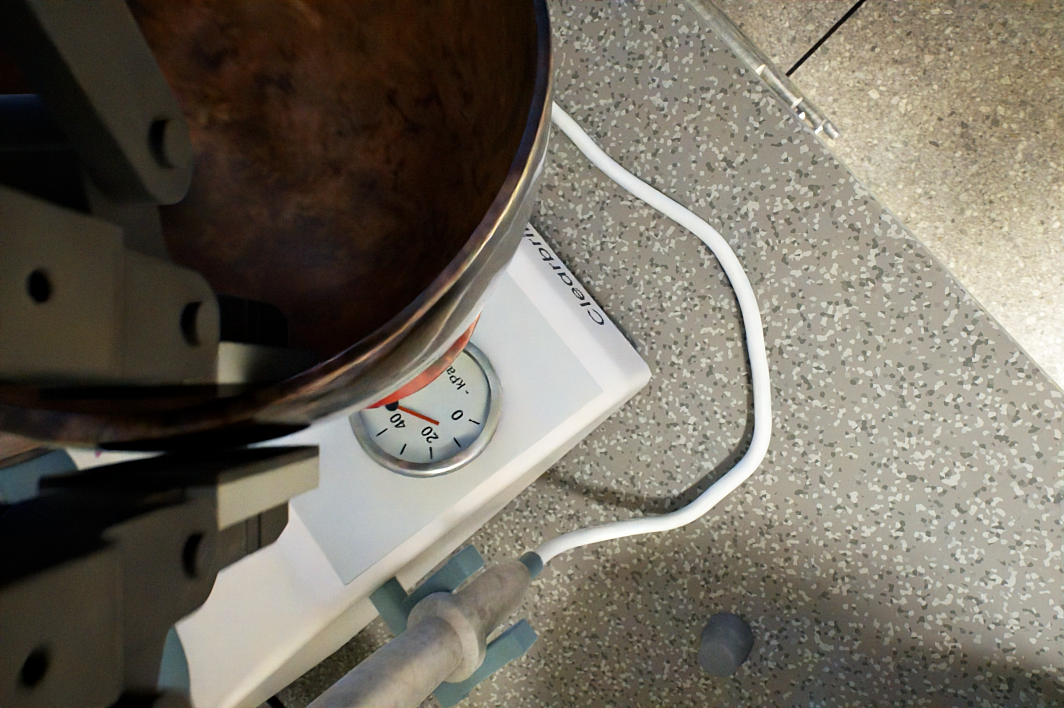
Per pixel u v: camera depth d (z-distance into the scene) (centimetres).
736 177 35.9
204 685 33.4
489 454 32.3
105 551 5.7
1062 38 100.1
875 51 110.5
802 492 36.5
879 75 110.7
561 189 40.2
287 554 30.0
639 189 37.4
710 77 35.9
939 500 33.7
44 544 6.0
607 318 37.8
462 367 33.3
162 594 7.4
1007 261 106.4
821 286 34.8
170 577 7.5
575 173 39.7
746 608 38.6
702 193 36.8
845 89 113.1
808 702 37.8
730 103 35.6
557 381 33.8
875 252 33.6
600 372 34.3
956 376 32.8
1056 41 100.5
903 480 34.3
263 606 30.8
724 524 38.5
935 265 32.6
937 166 108.8
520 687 46.0
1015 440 32.0
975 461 32.9
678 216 36.7
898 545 34.8
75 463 35.7
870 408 34.6
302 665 40.3
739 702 39.5
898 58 109.3
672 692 41.2
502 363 33.8
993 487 32.7
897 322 33.6
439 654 27.9
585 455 41.7
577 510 42.5
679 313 38.1
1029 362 31.5
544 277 35.9
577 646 43.7
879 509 35.0
